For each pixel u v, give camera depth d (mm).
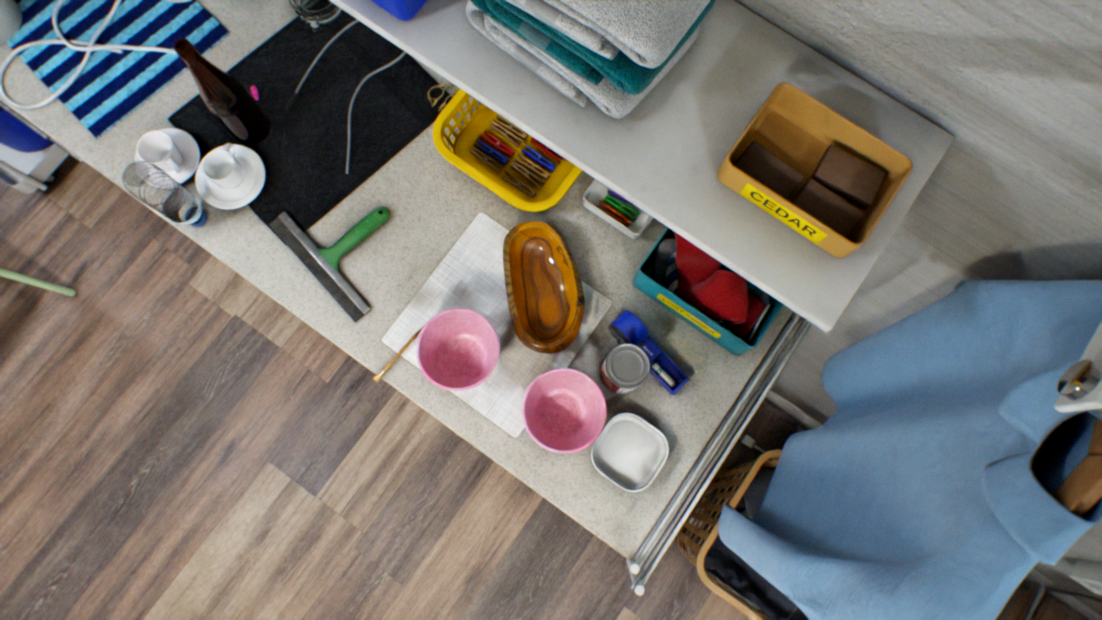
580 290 1302
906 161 783
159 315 2264
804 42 864
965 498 727
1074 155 763
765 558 965
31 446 2176
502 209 1383
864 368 1206
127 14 1453
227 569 2111
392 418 2207
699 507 2081
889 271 1184
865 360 1194
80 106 1410
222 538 2128
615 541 1259
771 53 859
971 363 939
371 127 1409
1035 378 684
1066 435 721
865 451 1031
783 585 885
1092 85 683
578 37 719
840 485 1063
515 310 1287
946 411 884
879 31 782
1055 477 681
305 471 2171
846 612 760
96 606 2085
